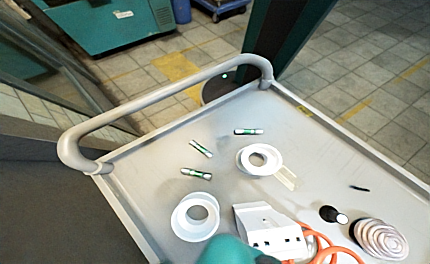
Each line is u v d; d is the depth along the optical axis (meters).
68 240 0.207
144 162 0.250
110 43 1.167
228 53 1.335
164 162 0.251
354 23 1.561
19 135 0.205
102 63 1.249
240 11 1.559
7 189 0.198
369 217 0.225
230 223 0.218
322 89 1.197
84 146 0.309
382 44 1.437
